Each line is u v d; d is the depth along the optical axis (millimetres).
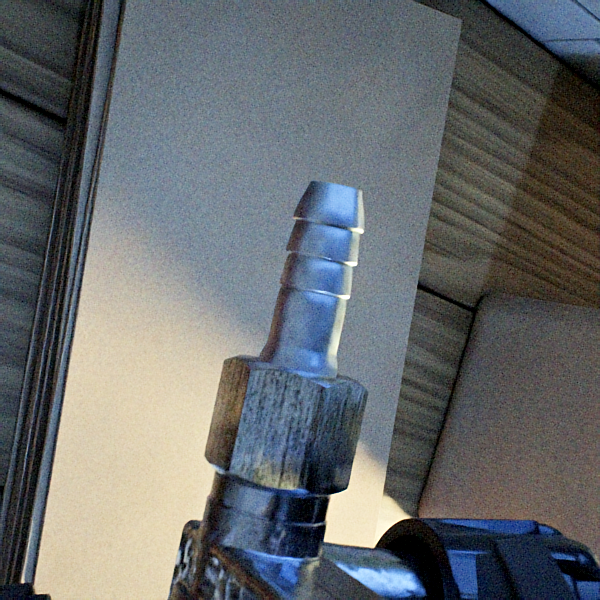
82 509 452
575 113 662
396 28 527
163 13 447
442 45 548
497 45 612
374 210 533
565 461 563
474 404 611
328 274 130
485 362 614
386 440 558
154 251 458
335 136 512
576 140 666
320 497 130
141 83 444
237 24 470
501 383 603
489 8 605
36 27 442
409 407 605
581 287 688
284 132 493
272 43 482
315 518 129
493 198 626
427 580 138
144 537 473
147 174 451
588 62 648
